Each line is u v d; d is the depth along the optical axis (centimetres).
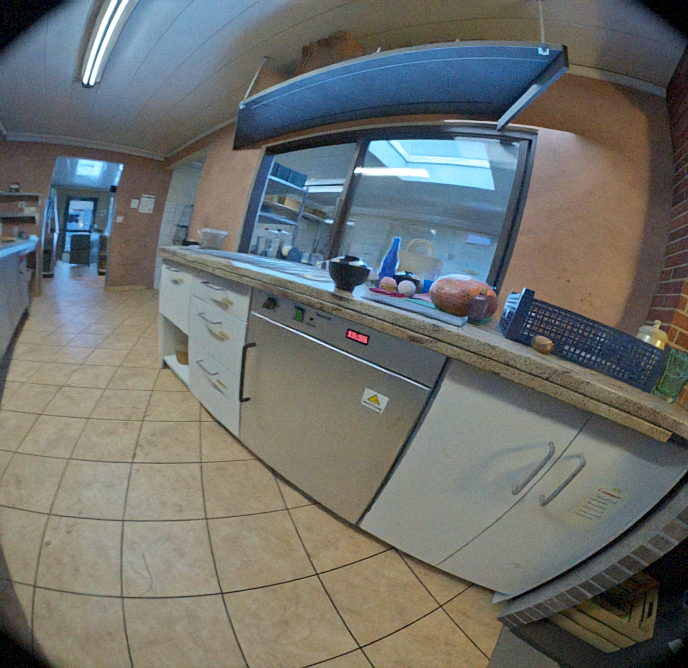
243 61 83.2
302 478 80.1
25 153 95.8
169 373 148.1
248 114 106.8
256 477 93.2
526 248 83.1
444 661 26.6
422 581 57.8
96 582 26.9
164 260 120.3
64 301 204.9
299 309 66.8
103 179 351.7
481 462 47.0
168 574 41.6
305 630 36.6
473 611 44.2
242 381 80.8
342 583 55.1
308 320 66.2
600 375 38.6
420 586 55.7
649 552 18.5
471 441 47.8
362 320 53.9
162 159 251.8
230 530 65.6
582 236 69.7
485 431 46.0
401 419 55.7
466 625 39.1
